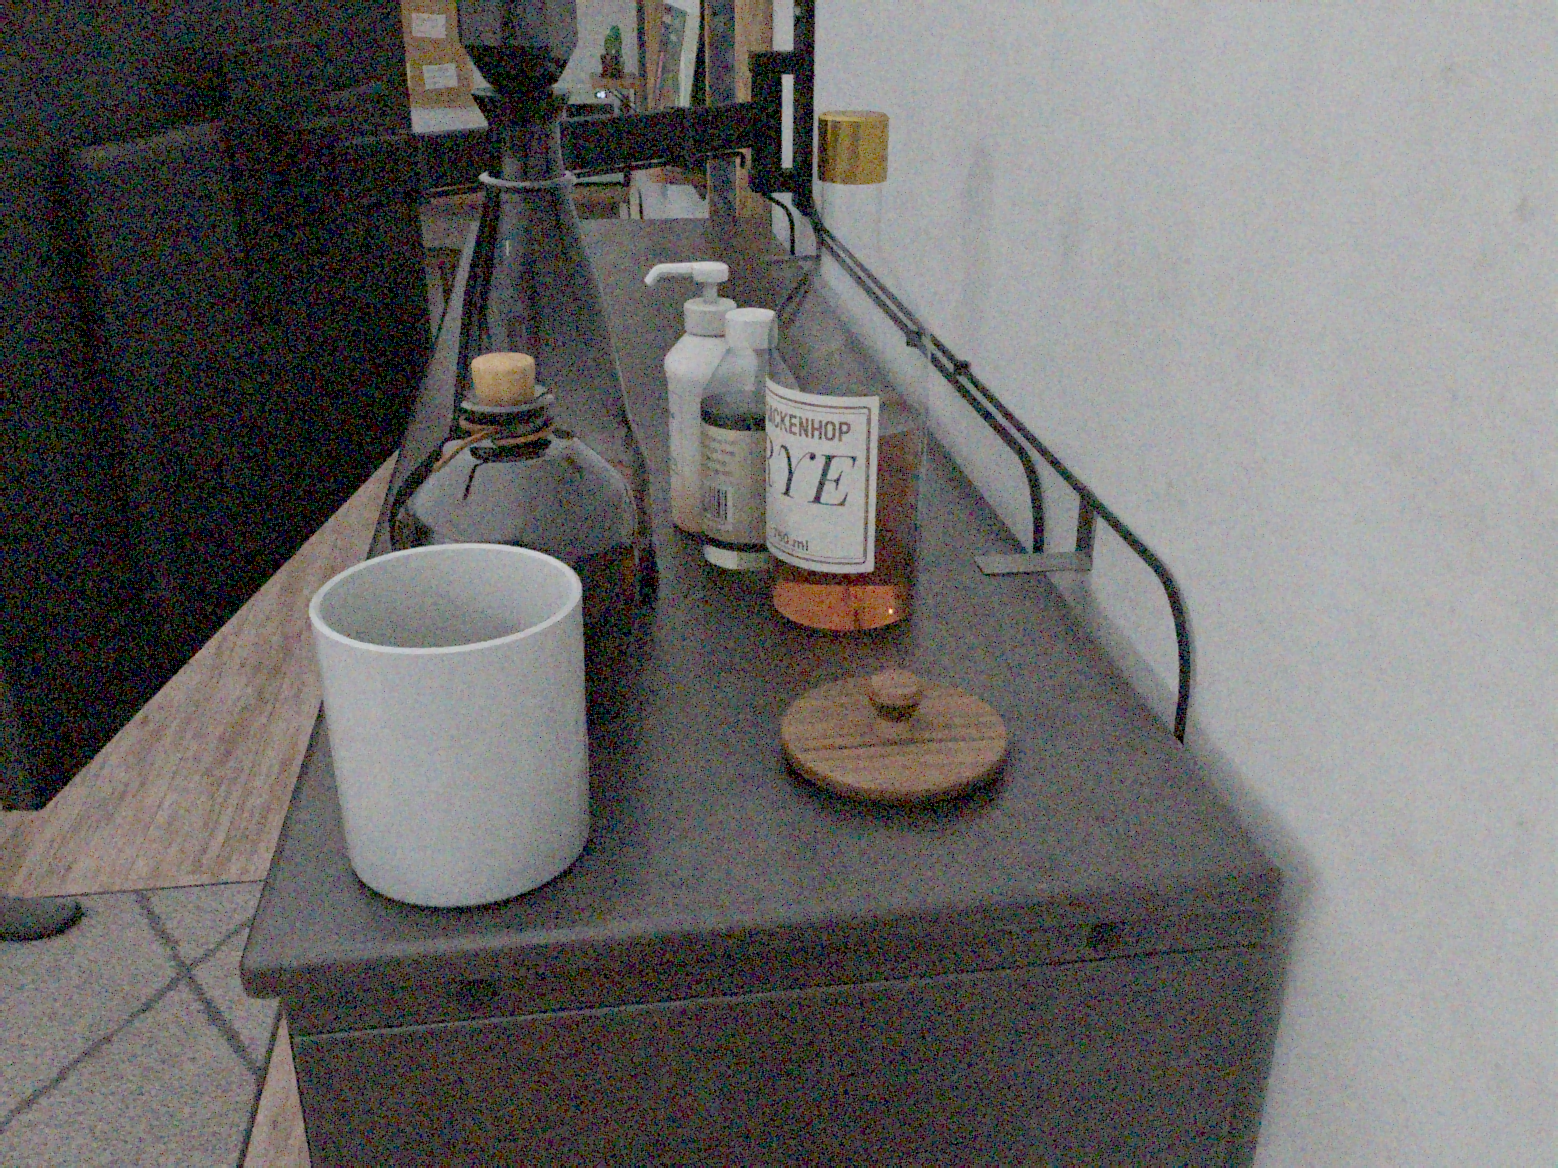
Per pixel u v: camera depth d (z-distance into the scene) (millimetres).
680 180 2983
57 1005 2672
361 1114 546
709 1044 559
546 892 539
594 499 619
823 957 550
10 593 939
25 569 955
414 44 6251
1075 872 553
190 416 1115
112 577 1067
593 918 524
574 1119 563
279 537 1294
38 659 974
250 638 4127
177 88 1143
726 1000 552
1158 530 730
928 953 557
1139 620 762
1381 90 510
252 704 3765
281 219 1256
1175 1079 605
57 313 984
